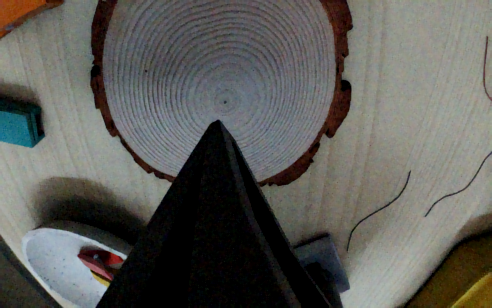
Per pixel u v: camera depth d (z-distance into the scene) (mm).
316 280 144
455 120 109
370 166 122
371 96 101
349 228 149
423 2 77
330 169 122
